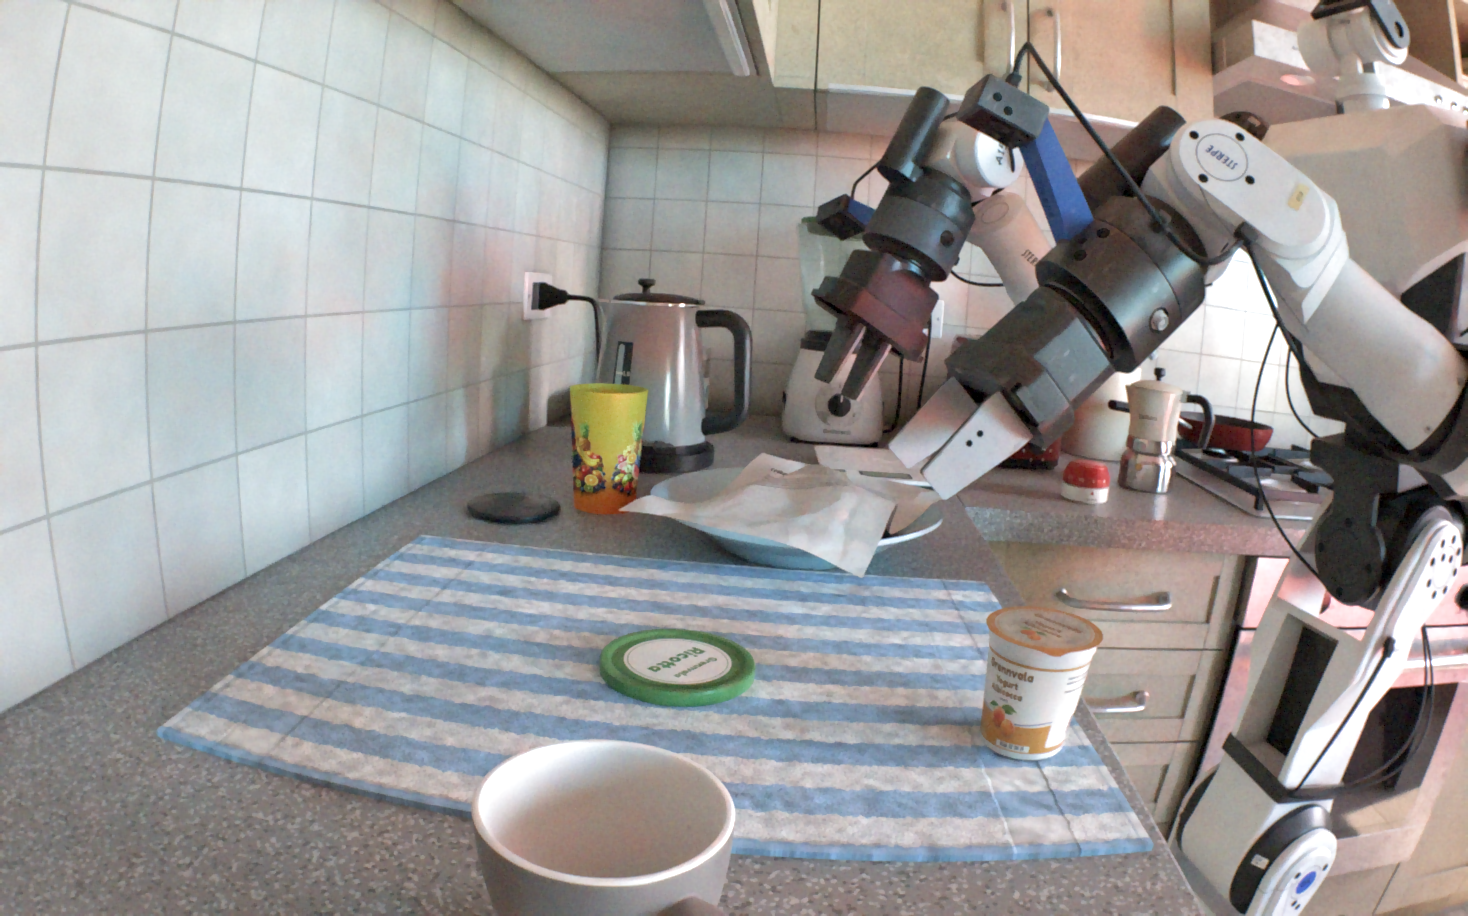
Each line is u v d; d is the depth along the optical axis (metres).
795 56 1.181
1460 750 0.989
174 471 0.492
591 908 0.201
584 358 1.552
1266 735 0.740
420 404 0.890
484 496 0.855
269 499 0.614
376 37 0.679
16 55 0.291
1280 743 0.717
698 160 1.545
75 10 0.324
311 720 0.394
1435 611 0.937
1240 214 0.398
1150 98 1.124
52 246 0.355
